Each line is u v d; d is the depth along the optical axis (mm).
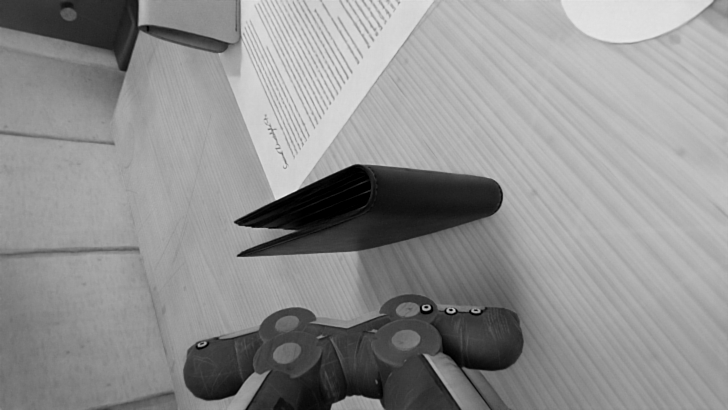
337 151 335
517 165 232
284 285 379
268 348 126
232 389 129
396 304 137
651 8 189
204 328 485
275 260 390
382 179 185
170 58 581
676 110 183
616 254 197
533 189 226
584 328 206
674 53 184
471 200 221
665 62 186
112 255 619
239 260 435
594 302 203
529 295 225
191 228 517
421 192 198
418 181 198
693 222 177
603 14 203
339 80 335
